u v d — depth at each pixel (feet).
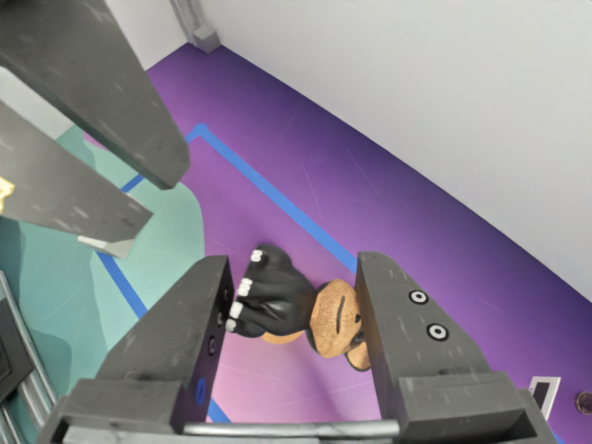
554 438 0.237
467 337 0.345
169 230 1.493
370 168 1.510
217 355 0.414
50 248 1.532
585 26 0.584
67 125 1.874
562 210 0.980
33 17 0.243
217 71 1.934
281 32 1.475
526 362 1.087
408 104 1.209
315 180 1.516
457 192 1.357
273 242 1.408
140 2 1.714
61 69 0.262
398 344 0.342
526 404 0.268
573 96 0.714
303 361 1.189
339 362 1.173
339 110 1.604
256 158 1.610
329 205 1.453
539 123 0.844
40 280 1.461
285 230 1.425
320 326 0.469
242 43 1.835
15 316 1.351
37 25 0.246
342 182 1.495
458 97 1.007
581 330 1.101
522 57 0.751
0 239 1.601
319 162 1.557
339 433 0.278
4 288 1.421
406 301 0.399
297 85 1.731
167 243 1.465
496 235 1.304
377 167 1.509
